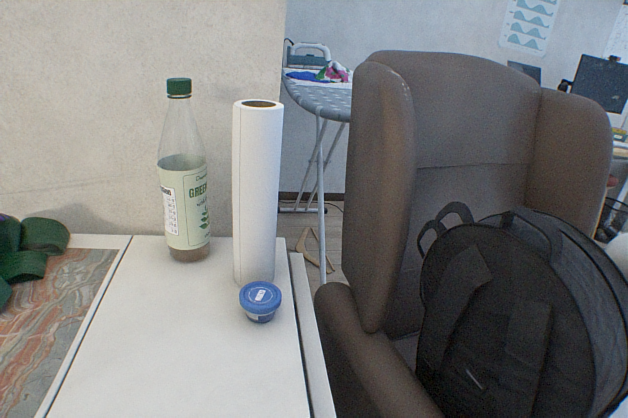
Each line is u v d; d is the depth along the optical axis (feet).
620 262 1.881
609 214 7.932
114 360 1.140
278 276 1.695
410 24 6.372
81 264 1.571
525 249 1.286
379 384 1.828
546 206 2.805
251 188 1.348
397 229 1.709
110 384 1.052
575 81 6.303
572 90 6.393
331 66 4.491
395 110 1.583
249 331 1.366
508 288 1.379
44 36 1.400
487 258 1.483
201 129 1.759
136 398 1.026
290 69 5.461
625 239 1.922
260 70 1.664
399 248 1.762
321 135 4.520
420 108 2.221
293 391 1.144
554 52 6.992
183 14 1.477
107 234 1.957
